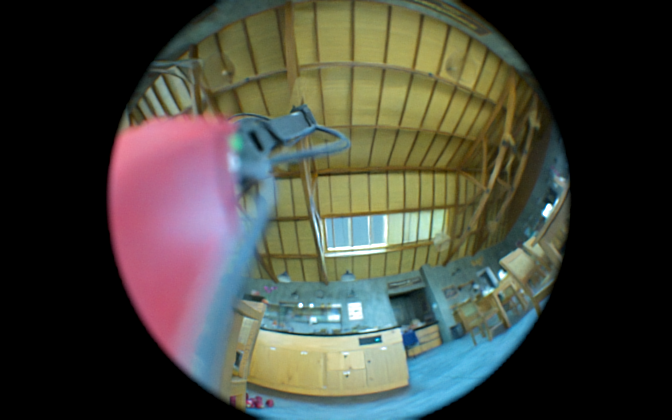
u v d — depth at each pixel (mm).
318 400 535
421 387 497
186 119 52
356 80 2249
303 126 318
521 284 374
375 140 3567
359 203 4574
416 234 4814
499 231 4987
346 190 4507
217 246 77
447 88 2135
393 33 1373
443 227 4699
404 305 5791
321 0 847
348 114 2918
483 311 2397
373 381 771
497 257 4397
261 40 1337
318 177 4432
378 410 305
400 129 3254
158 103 1328
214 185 67
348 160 4117
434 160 4186
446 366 751
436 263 4983
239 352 1083
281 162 154
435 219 4753
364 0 842
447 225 4786
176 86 1319
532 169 3011
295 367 944
